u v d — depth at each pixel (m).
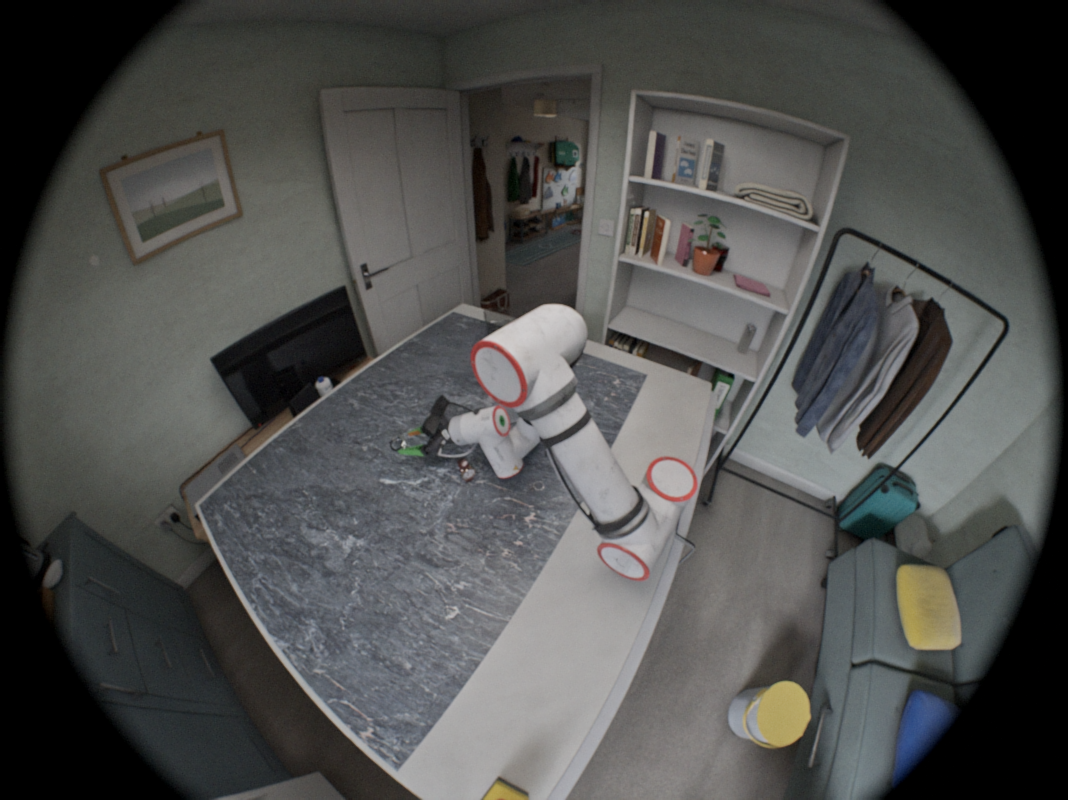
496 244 2.868
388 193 1.450
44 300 0.338
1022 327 0.439
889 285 0.871
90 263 0.462
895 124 0.509
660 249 1.217
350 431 1.002
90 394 0.576
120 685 0.285
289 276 1.288
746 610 1.198
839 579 1.075
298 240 1.248
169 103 0.452
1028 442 0.491
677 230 1.341
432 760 0.370
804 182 0.882
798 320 1.249
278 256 1.194
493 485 0.870
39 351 0.356
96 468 0.625
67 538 0.417
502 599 0.641
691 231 1.171
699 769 0.687
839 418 1.023
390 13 0.803
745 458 1.843
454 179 1.755
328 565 0.663
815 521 1.505
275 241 1.148
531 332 0.482
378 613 0.594
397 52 1.079
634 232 1.276
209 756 0.363
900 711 0.402
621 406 1.108
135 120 0.383
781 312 1.148
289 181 1.065
